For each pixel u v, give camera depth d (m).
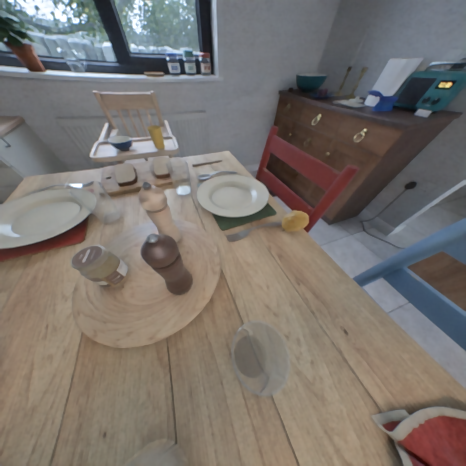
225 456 0.222
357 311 0.339
